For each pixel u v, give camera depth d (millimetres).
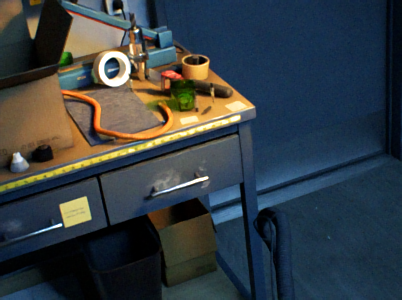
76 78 2321
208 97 2175
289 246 1481
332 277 2780
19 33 2137
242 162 2179
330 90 3221
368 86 3293
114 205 2055
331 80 3201
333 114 3285
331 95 3235
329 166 3404
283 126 3207
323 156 3365
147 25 2670
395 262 2812
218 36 2899
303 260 2888
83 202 2012
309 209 3182
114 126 2075
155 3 2565
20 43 2146
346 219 3087
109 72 2355
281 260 1454
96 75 2296
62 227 2021
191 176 2113
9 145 1933
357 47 3179
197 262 2658
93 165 1969
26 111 1912
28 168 1933
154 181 2072
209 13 2842
